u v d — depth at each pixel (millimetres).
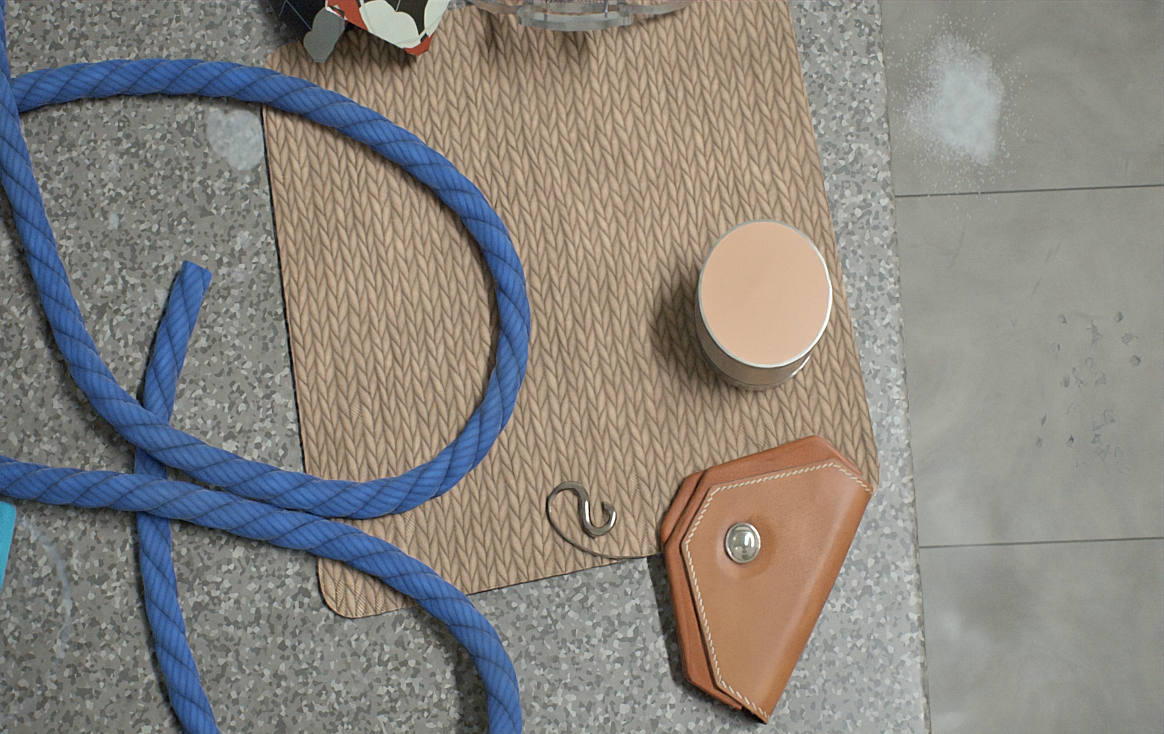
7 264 564
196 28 580
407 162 554
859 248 558
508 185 561
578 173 562
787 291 514
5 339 558
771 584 515
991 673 1410
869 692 526
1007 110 1518
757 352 511
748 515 520
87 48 580
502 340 540
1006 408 1459
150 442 525
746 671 511
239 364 554
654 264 554
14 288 562
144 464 536
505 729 494
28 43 581
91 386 532
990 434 1454
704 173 561
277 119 569
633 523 536
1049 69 1525
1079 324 1473
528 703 528
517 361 538
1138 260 1485
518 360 538
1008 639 1416
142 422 527
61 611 538
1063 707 1403
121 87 566
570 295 553
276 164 565
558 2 537
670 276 553
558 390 546
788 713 526
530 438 543
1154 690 1404
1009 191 1501
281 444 548
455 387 547
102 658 535
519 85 569
